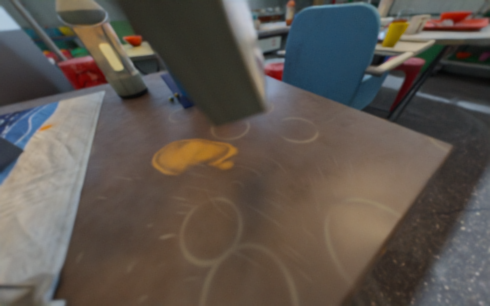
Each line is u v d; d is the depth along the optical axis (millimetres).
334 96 546
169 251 128
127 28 3697
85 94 429
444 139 1192
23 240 141
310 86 606
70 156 227
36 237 142
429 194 872
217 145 226
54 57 1909
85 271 121
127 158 218
